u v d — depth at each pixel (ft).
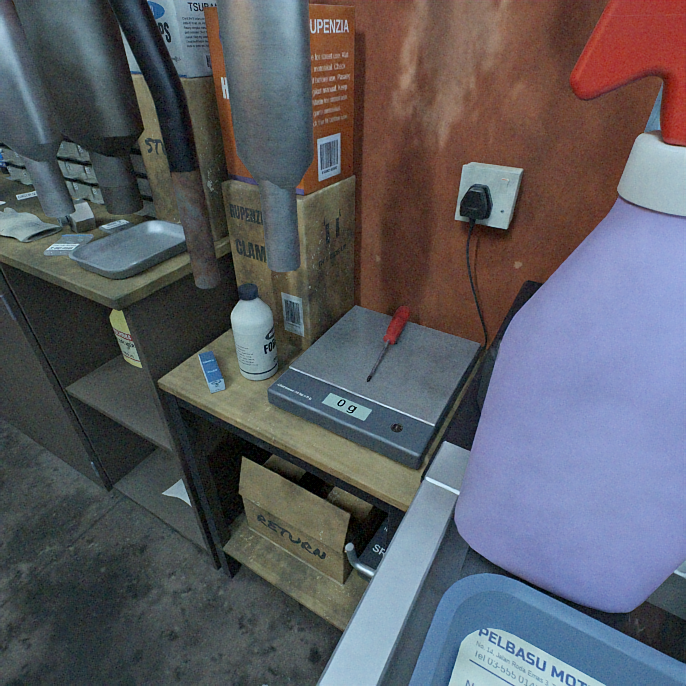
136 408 3.399
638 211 0.425
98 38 1.619
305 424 2.292
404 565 0.784
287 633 3.592
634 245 0.432
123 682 3.328
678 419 0.466
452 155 2.313
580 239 2.202
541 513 0.645
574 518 0.618
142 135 2.588
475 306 2.704
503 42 1.951
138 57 1.505
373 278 2.999
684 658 1.230
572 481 0.583
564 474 0.583
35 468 4.930
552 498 0.618
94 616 3.699
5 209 3.125
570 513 0.616
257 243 2.531
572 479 0.581
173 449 3.005
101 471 4.197
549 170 2.116
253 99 1.358
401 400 2.218
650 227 0.420
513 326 0.575
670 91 0.369
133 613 3.717
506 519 0.696
